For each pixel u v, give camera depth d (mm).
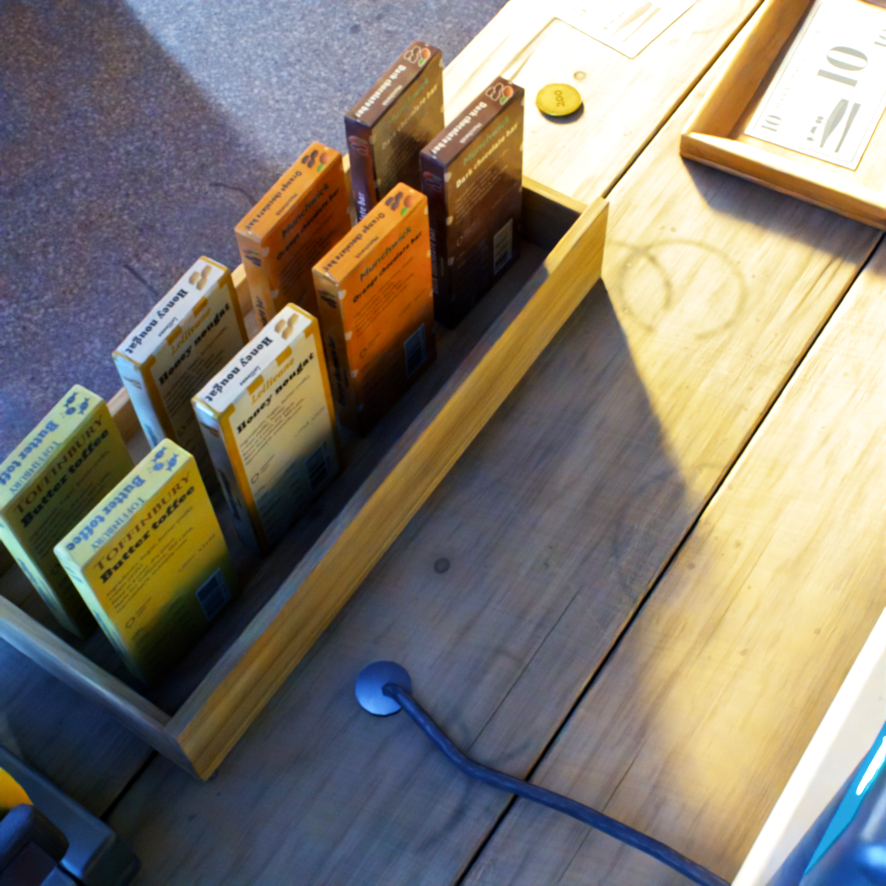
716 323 698
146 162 2034
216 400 524
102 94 2118
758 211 738
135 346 540
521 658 602
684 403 672
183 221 1967
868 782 246
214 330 572
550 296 659
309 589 570
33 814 396
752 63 783
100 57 2164
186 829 566
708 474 649
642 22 822
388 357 633
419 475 621
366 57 2139
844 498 640
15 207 1995
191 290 554
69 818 520
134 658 560
